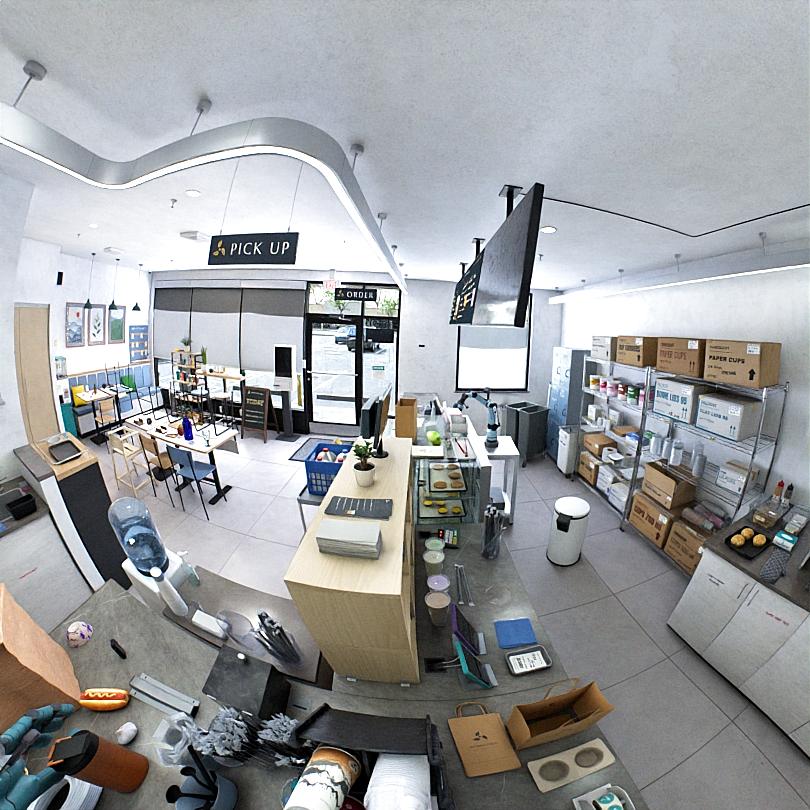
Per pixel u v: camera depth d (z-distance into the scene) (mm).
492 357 5228
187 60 278
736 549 925
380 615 456
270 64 490
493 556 1240
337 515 720
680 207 1397
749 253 1779
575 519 2032
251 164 1152
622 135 898
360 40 504
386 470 1065
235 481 2530
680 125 752
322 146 709
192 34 198
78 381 1275
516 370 5323
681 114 695
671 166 1026
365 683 415
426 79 697
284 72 546
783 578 541
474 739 225
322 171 788
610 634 1201
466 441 1910
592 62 580
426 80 702
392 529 706
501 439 3091
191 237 2020
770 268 1366
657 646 957
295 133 624
